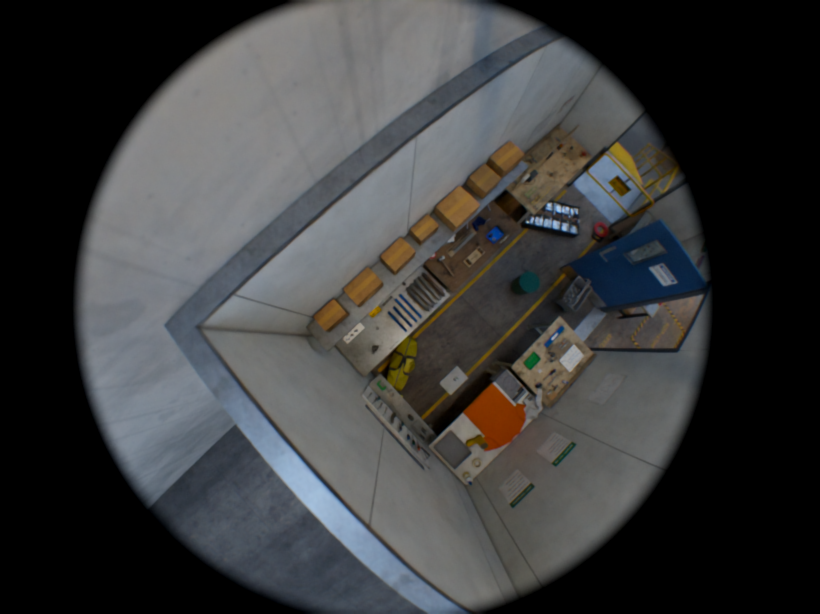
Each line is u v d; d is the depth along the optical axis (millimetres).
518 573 1731
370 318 3509
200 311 1174
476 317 4352
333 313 2375
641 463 1709
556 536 1792
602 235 4466
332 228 1438
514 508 2390
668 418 1790
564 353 3417
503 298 4385
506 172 2597
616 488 1726
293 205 1231
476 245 3614
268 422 1110
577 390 3127
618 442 2065
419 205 2189
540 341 3442
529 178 3573
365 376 3642
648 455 1707
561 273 4425
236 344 1392
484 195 2569
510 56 1336
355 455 1551
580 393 3036
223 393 1127
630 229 4165
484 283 4420
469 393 4203
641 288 3263
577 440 2488
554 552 1674
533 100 2109
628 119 2946
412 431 3287
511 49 1344
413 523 1420
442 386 4221
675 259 2555
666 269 2745
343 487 1181
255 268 1196
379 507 1284
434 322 4350
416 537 1312
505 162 2518
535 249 4482
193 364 1144
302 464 1087
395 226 2160
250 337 1605
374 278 2400
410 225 2440
